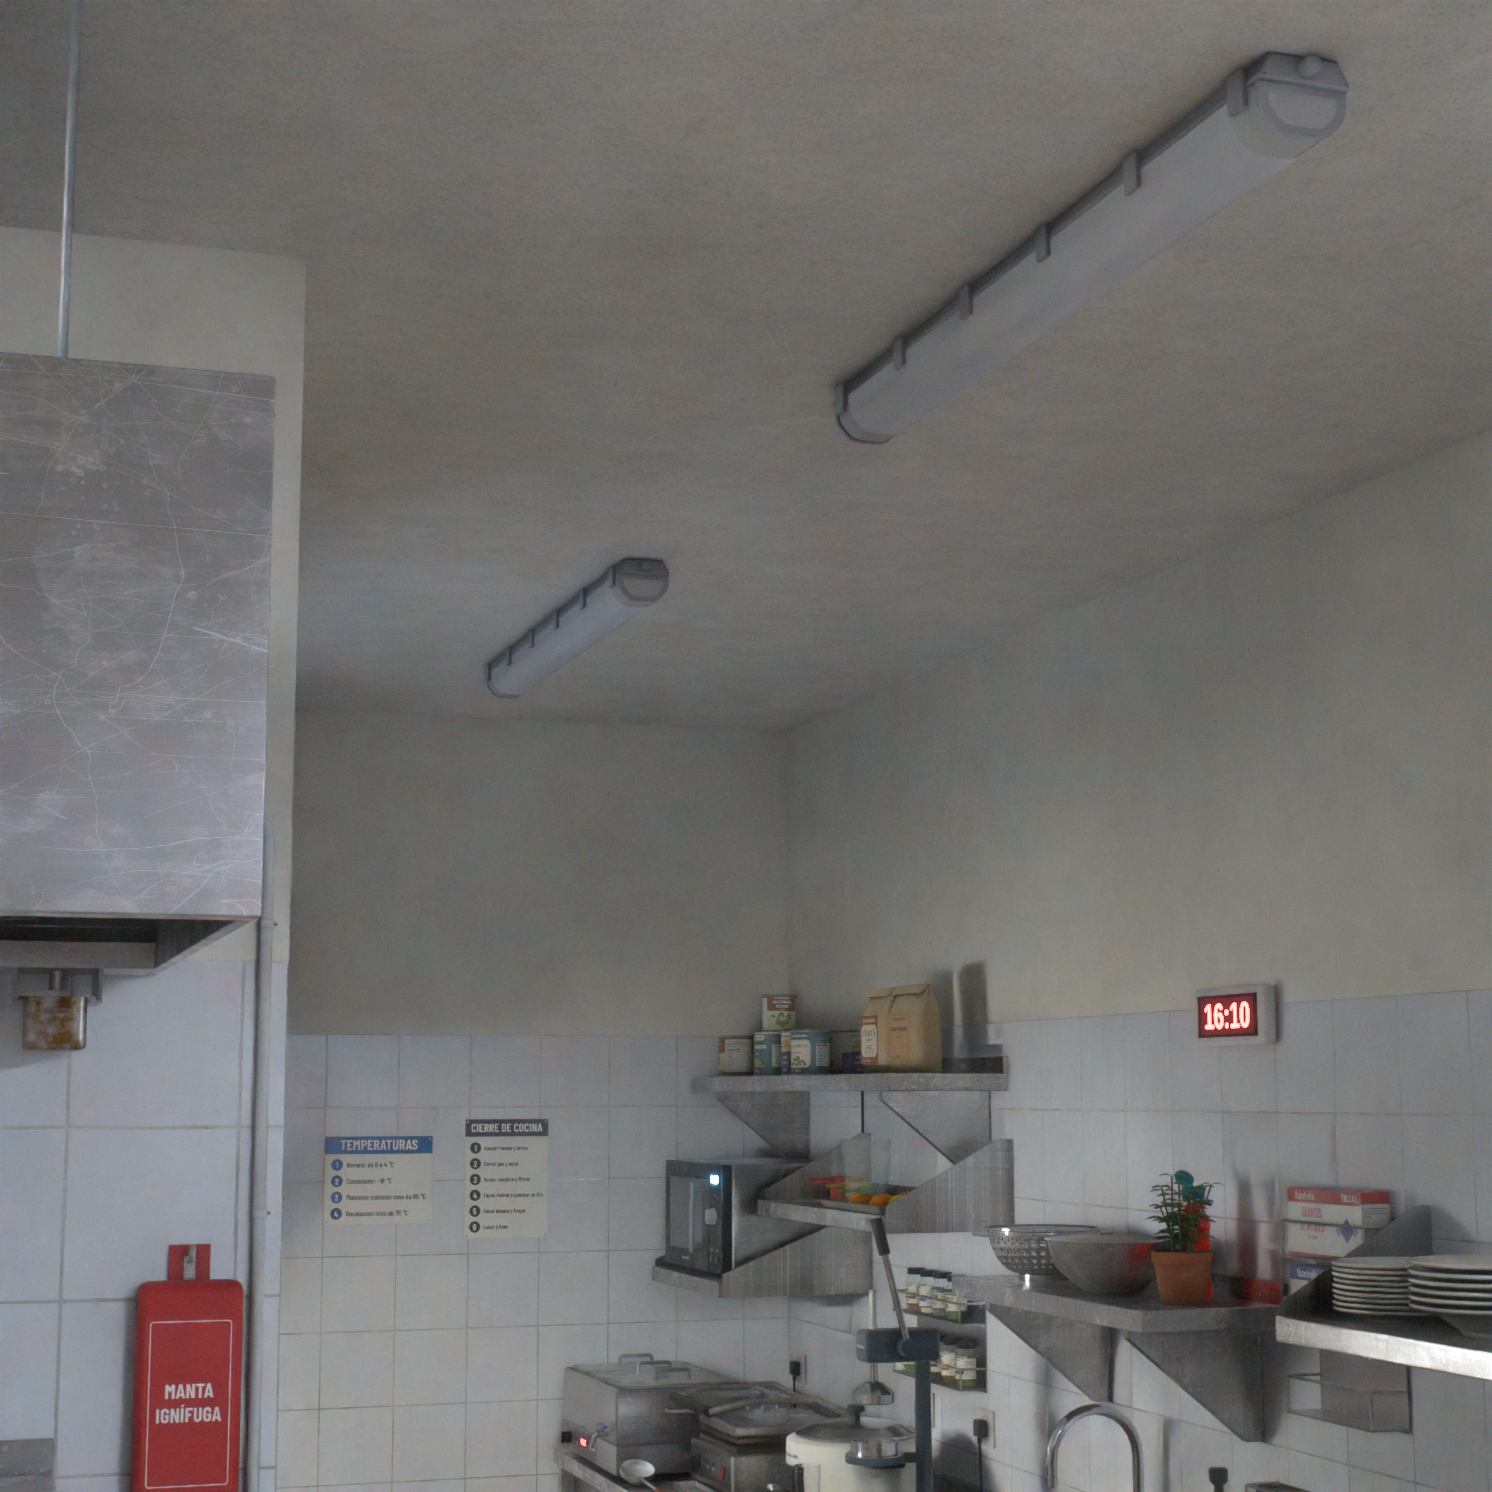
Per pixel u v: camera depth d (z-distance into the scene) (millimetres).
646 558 4833
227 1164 2900
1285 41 2454
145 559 1936
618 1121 6845
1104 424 3868
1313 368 3569
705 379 3619
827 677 6228
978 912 5769
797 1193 6284
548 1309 6709
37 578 1907
